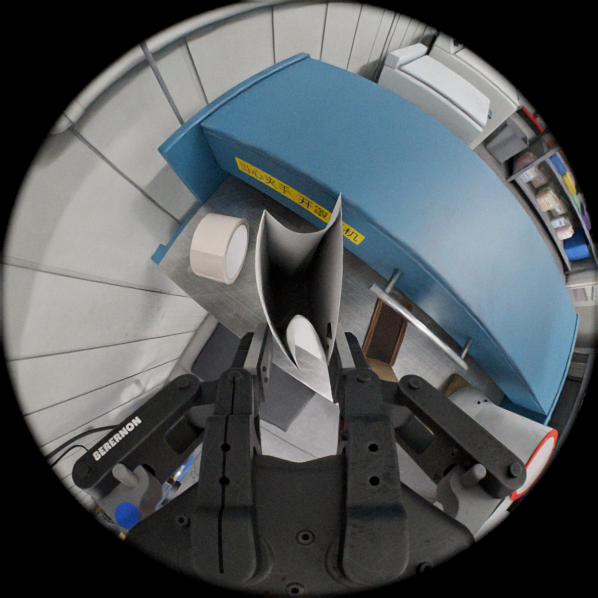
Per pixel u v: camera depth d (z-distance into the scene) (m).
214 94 0.248
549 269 0.206
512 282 0.198
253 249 0.335
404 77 0.432
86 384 0.365
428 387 0.063
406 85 0.460
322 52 0.314
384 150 0.201
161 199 0.342
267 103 0.201
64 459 0.283
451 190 0.201
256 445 0.054
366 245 0.251
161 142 0.246
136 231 0.332
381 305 0.333
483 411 0.238
